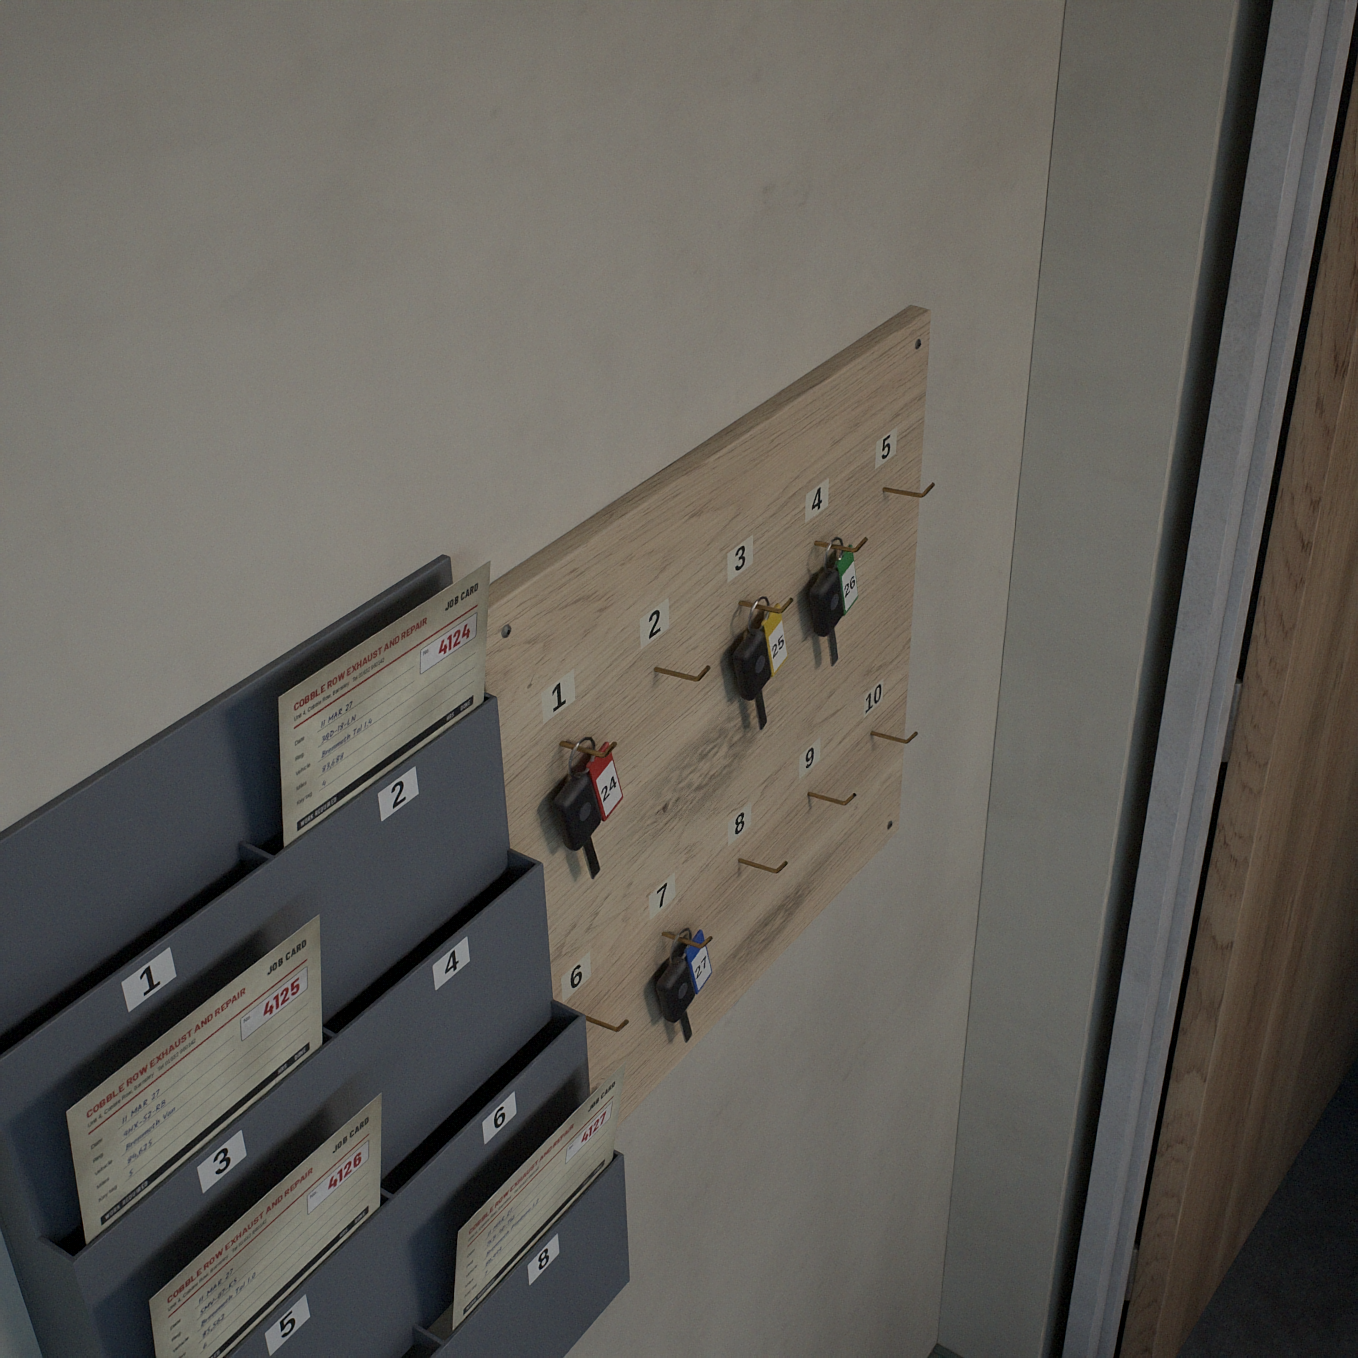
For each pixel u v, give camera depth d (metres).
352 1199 0.942
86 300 0.728
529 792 1.077
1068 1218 2.089
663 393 1.098
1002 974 1.917
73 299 0.722
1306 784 1.900
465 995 1.018
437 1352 1.019
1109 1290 2.106
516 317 0.958
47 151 0.692
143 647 0.810
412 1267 1.014
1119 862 1.797
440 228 0.888
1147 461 1.540
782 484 1.220
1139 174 1.427
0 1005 0.797
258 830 0.904
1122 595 1.616
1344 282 1.489
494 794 1.025
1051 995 1.891
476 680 0.979
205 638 0.840
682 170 1.043
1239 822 1.794
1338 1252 2.511
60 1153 0.822
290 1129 0.920
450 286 0.907
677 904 1.281
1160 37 1.368
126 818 0.826
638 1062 1.306
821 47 1.126
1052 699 1.713
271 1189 0.923
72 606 0.769
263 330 0.812
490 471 0.980
